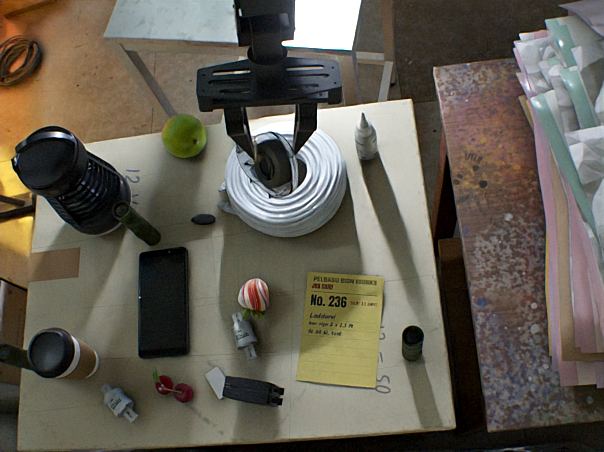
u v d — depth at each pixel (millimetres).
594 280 694
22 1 2098
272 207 825
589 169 680
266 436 779
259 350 819
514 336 790
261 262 860
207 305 852
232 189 844
